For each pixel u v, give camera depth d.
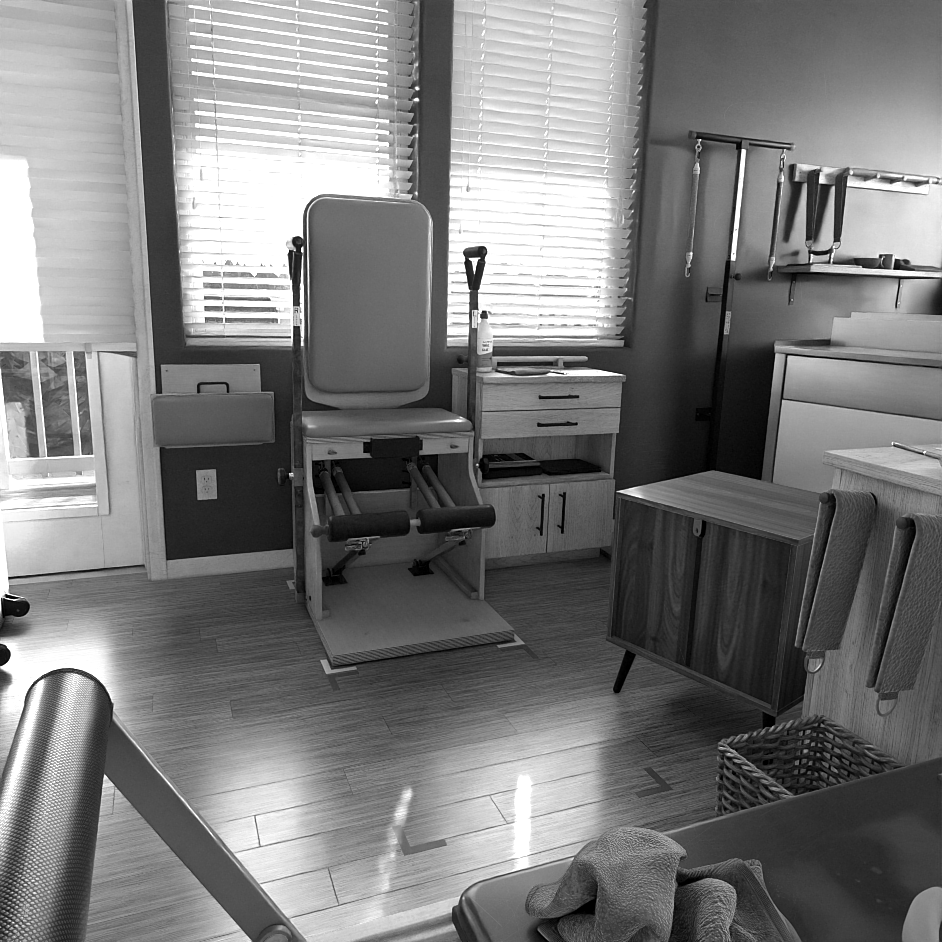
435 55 2.859
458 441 2.676
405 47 2.893
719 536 1.832
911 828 0.860
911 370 2.492
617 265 3.414
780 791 1.269
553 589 2.911
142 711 2.000
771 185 3.521
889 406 2.560
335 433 2.497
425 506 3.015
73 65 2.444
